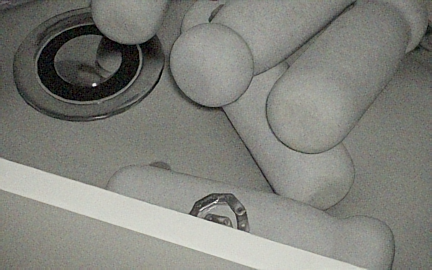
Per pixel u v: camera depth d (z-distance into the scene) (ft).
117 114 2.235
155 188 1.949
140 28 2.262
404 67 2.273
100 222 0.870
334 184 1.991
